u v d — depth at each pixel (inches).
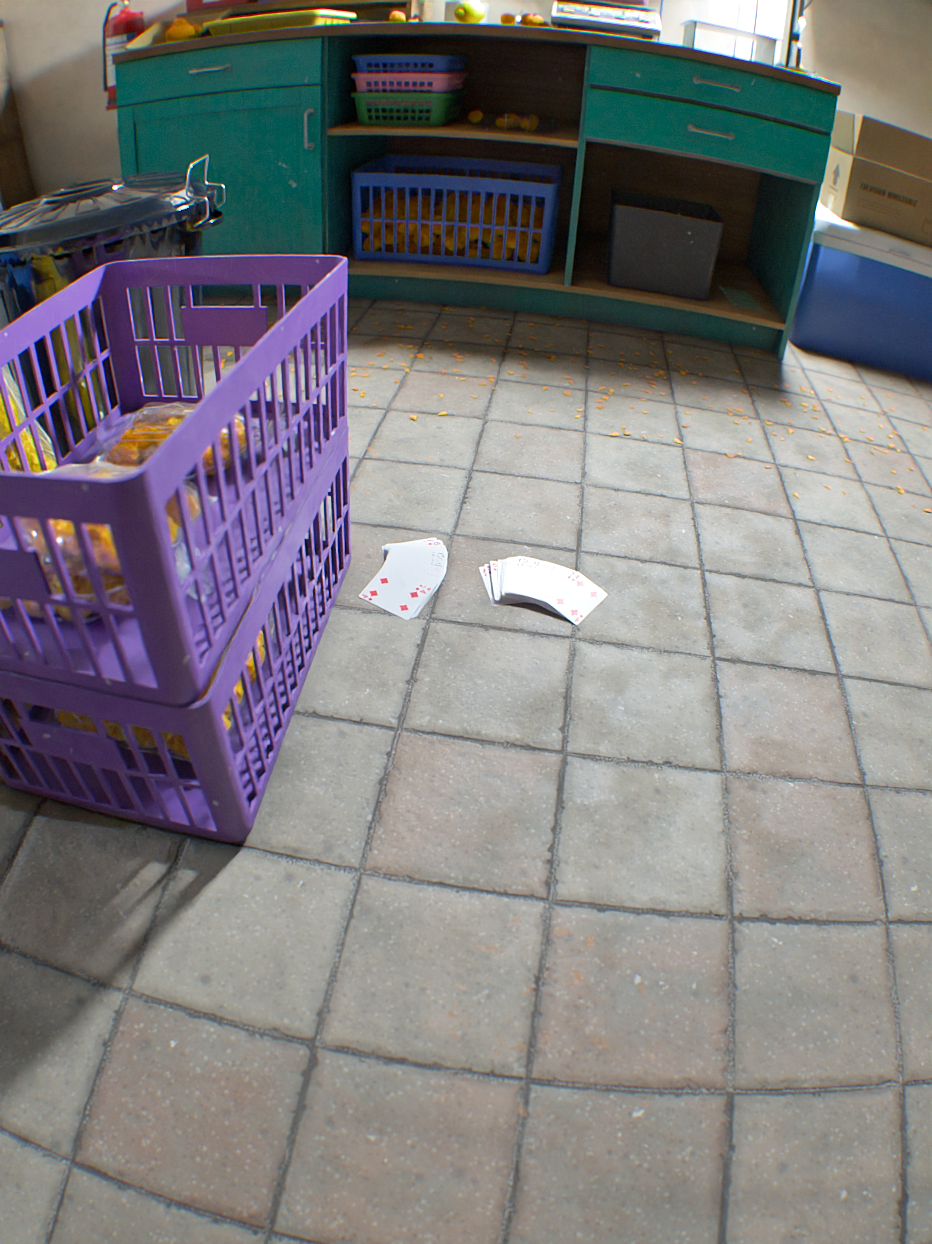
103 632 26.51
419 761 35.12
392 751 35.46
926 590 46.78
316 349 31.10
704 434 60.02
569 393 63.53
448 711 37.41
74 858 29.73
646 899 30.25
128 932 27.54
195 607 27.74
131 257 39.61
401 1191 21.01
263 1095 23.29
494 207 71.45
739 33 54.11
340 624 41.49
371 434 56.74
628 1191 21.09
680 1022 26.13
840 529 51.31
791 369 73.33
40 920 27.27
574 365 68.31
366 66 61.91
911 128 71.68
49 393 44.05
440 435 57.01
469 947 28.47
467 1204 20.76
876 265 69.66
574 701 38.25
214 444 22.69
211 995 26.04
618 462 55.53
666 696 38.75
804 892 30.35
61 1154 20.07
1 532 29.99
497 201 78.41
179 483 20.71
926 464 60.83
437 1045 25.36
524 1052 25.27
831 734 37.14
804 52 68.68
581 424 59.58
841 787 34.62
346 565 43.54
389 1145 22.31
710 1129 22.75
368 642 40.60
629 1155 22.15
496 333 73.21
